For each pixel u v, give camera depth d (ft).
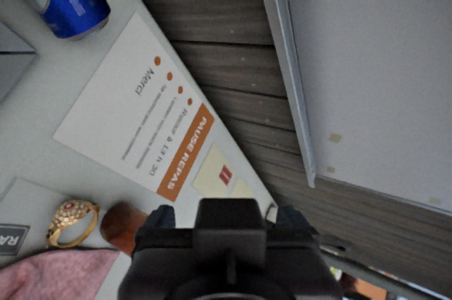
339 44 1.057
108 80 1.210
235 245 0.369
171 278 0.365
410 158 1.549
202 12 1.285
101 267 1.372
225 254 0.372
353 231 3.959
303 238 0.473
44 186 1.088
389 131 1.411
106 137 1.277
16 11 0.870
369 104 1.292
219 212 0.411
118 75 1.248
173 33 1.534
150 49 1.366
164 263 0.397
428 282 5.021
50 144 1.067
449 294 5.194
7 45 0.835
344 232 4.285
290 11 1.020
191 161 1.922
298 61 1.243
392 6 0.840
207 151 2.074
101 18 0.893
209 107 1.949
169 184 1.775
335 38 1.040
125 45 1.239
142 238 0.473
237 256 0.373
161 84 1.492
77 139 1.156
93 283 1.378
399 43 0.942
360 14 0.909
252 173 2.972
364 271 5.072
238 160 2.584
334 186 2.622
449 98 1.058
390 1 0.830
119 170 1.393
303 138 1.613
